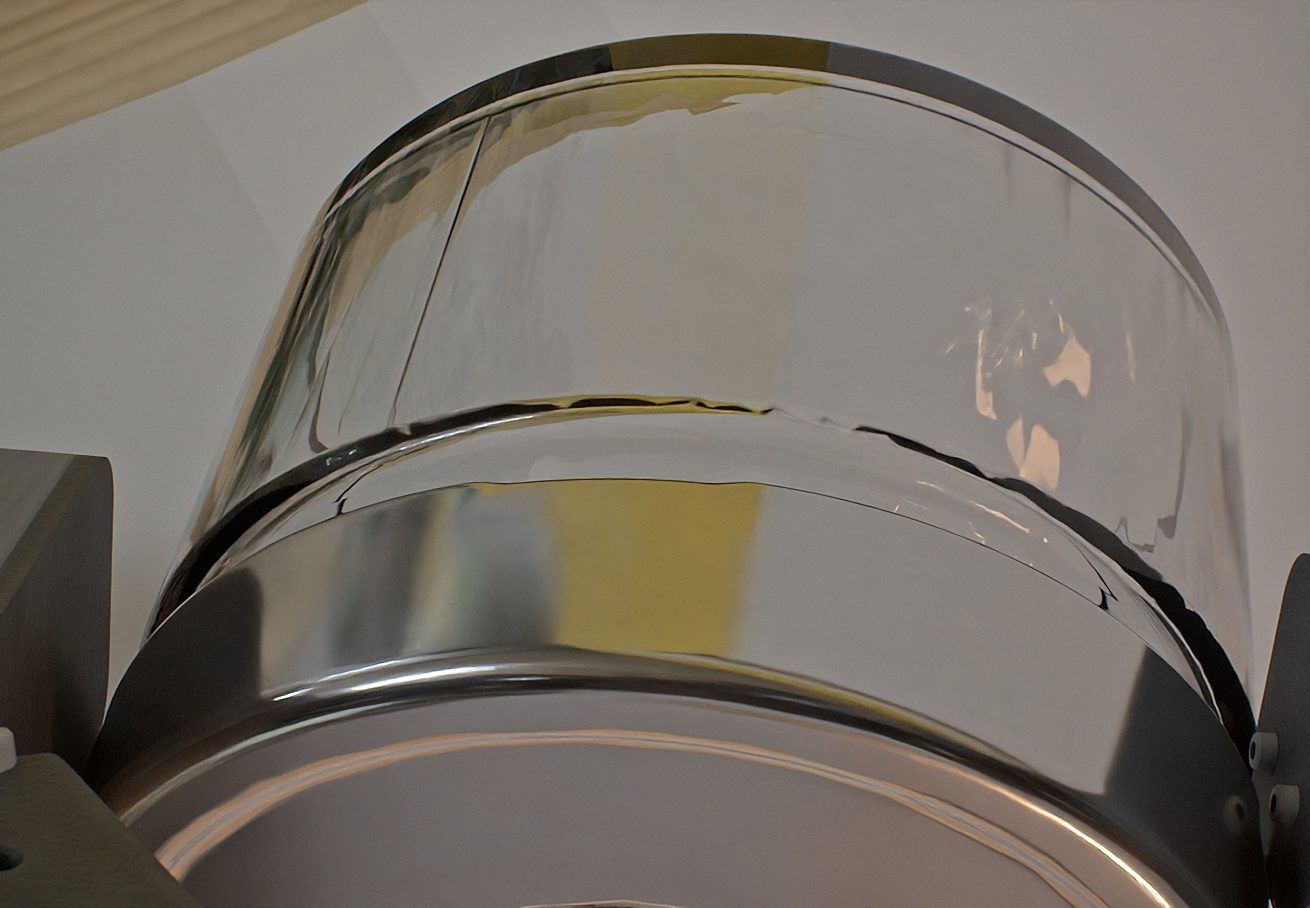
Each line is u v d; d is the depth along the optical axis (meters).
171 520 0.569
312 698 0.155
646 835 0.161
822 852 0.160
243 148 0.604
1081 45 0.535
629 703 0.152
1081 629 0.164
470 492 0.165
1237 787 0.170
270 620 0.163
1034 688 0.157
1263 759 0.179
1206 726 0.169
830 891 0.162
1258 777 0.184
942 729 0.152
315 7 0.623
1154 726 0.163
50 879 0.111
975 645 0.157
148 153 0.603
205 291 0.590
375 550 0.163
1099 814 0.155
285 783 0.160
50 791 0.118
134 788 0.162
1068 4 0.536
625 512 0.161
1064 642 0.162
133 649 0.558
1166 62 0.520
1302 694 0.174
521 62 0.601
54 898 0.109
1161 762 0.161
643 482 0.163
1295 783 0.173
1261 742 0.179
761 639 0.153
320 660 0.157
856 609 0.156
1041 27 0.540
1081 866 0.157
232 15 0.621
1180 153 0.523
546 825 0.161
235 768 0.159
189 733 0.160
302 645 0.159
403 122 0.604
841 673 0.152
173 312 0.588
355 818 0.162
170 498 0.571
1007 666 0.157
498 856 0.163
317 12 0.622
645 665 0.151
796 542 0.159
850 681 0.152
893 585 0.159
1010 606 0.161
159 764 0.161
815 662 0.152
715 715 0.152
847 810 0.157
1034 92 0.543
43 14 0.619
